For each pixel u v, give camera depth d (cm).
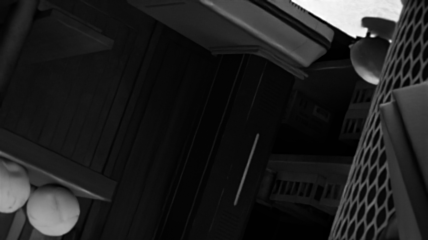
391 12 55.4
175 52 465.3
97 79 453.6
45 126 443.7
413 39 47.9
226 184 346.9
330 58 435.2
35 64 442.4
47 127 444.4
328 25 398.7
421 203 12.3
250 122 350.9
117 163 453.8
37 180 262.4
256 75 352.9
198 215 346.0
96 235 449.6
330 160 369.3
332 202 376.5
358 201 46.7
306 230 463.8
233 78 357.7
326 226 425.2
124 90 457.5
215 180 347.6
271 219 484.4
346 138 385.5
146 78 459.7
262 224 482.4
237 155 348.7
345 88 408.7
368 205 46.4
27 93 440.9
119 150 454.6
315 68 401.0
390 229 41.0
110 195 244.3
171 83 464.4
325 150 474.2
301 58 352.3
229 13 337.8
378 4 55.1
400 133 13.7
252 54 354.7
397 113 14.1
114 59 456.9
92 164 451.2
